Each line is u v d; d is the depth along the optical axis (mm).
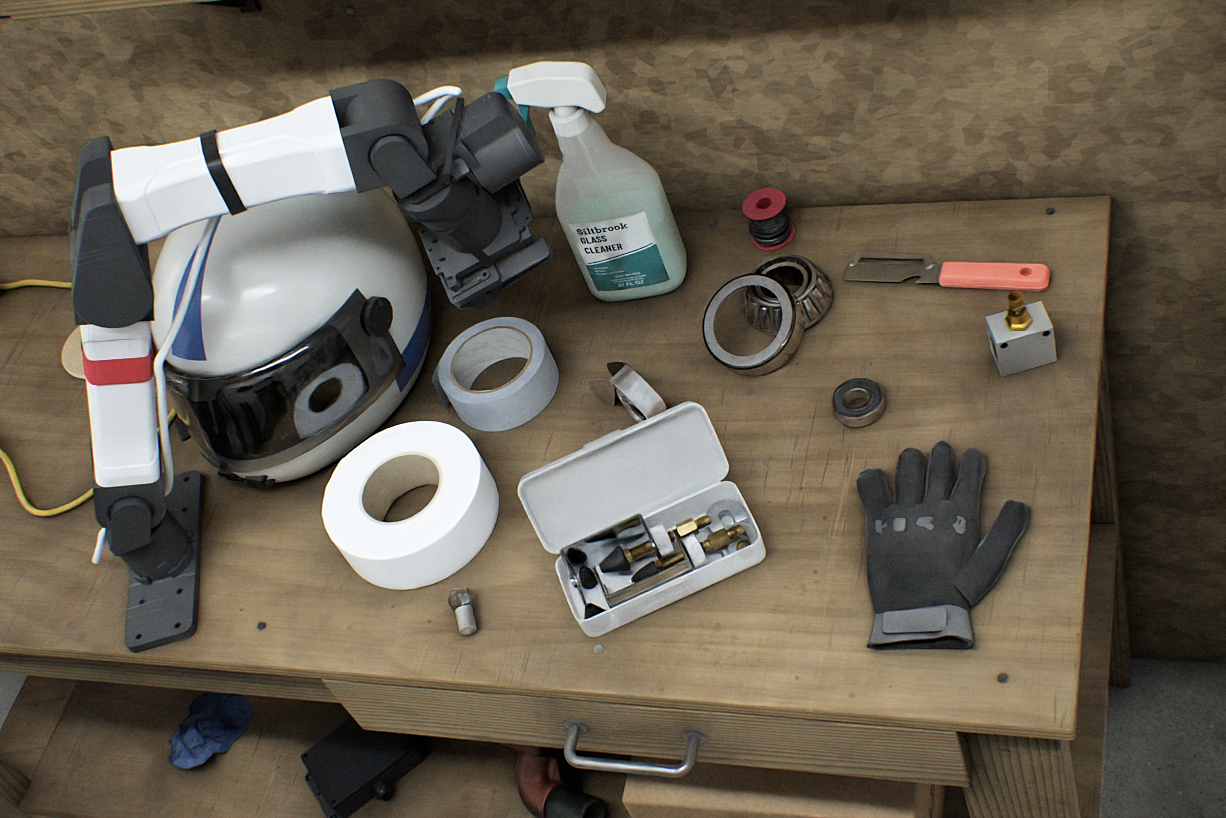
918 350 1456
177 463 1644
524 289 1659
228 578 1523
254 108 1702
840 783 1568
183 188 1237
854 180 1579
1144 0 1334
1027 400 1385
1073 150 1482
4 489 1696
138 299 1274
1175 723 2103
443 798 1885
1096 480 1801
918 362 1447
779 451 1428
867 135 1527
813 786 1575
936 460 1351
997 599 1272
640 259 1550
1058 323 1429
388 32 1567
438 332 1655
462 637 1400
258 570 1519
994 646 1246
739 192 1630
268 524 1553
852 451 1405
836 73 1475
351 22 1568
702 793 1605
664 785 1622
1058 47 1393
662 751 1393
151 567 1515
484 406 1513
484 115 1286
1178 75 1387
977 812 1385
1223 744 2066
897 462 1371
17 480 1671
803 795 1572
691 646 1326
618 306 1603
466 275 1417
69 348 1805
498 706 1399
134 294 1270
